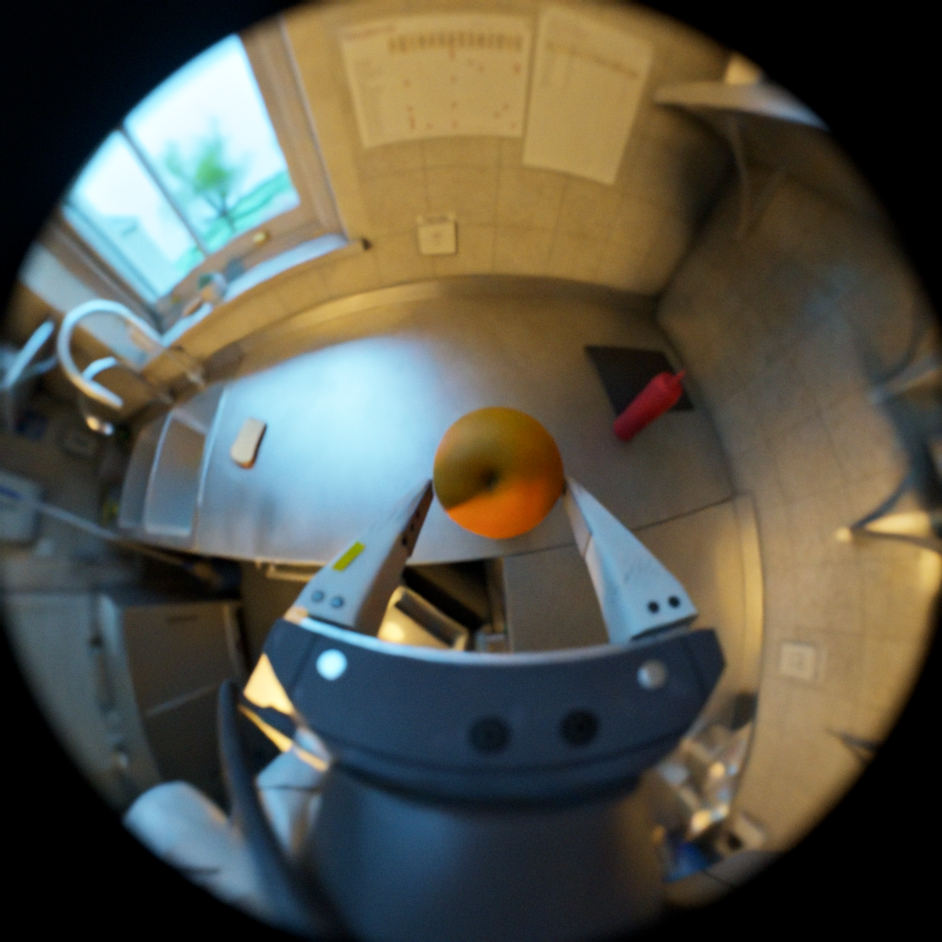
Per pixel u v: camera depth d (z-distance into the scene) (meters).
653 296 0.533
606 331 0.545
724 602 0.321
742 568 0.341
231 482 0.412
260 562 0.456
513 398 0.466
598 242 0.399
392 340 0.520
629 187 0.231
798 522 0.202
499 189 0.292
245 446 0.425
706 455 0.435
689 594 0.339
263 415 0.465
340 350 0.517
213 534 0.371
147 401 0.463
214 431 0.457
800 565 0.181
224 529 0.376
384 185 0.254
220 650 0.704
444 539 0.386
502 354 0.503
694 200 0.193
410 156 0.203
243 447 0.424
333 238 0.381
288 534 0.382
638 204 0.265
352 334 0.534
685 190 0.181
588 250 0.428
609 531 0.082
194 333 0.379
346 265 0.423
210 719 0.383
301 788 0.099
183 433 0.577
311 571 1.178
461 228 0.386
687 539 0.376
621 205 0.282
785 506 0.240
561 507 0.402
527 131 0.159
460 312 0.550
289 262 0.356
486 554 0.379
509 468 0.101
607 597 0.065
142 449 0.509
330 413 0.460
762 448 0.304
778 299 0.161
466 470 0.106
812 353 0.130
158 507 0.431
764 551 0.288
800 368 0.166
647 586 0.056
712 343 0.394
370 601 0.064
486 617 1.128
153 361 0.335
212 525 0.377
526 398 0.467
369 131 0.135
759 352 0.259
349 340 0.527
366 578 0.069
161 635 0.381
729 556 0.355
